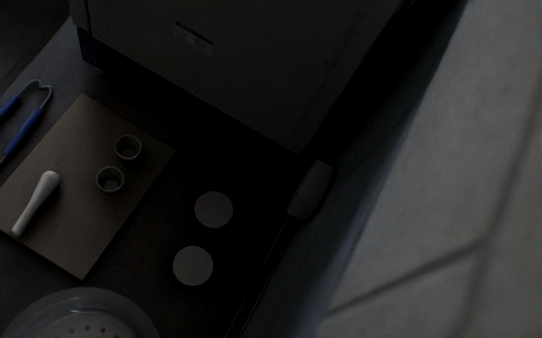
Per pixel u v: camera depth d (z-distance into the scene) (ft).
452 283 0.853
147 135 3.707
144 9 2.938
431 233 1.067
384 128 2.323
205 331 3.377
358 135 3.077
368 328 1.118
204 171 3.742
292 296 2.238
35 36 7.077
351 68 2.548
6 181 3.413
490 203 0.879
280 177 3.840
